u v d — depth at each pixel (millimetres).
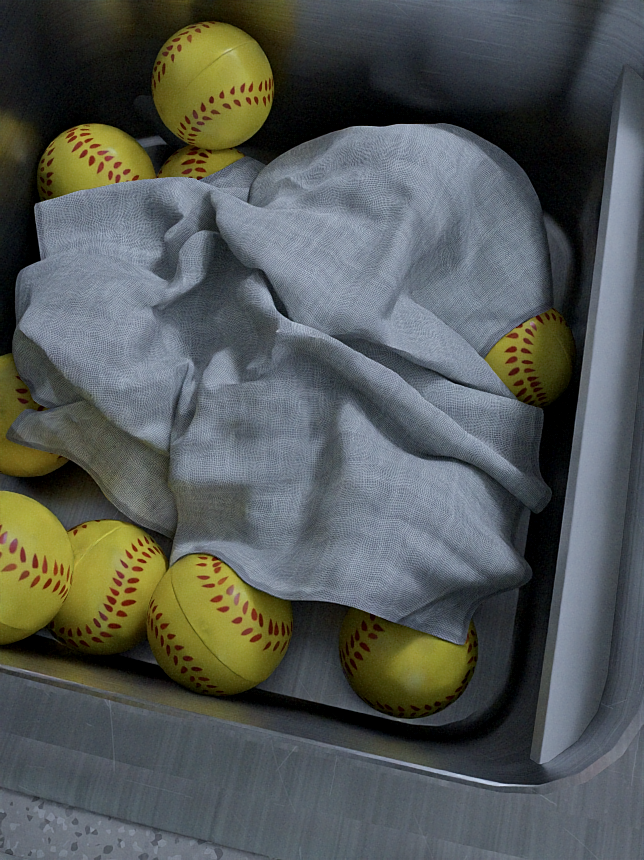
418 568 367
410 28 462
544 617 436
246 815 277
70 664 387
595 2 422
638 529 337
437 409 412
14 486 498
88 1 483
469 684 458
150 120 558
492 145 492
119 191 475
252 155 580
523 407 445
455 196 441
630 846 275
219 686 385
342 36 477
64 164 476
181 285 426
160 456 431
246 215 428
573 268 545
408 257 430
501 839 276
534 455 447
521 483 420
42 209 470
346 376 414
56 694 292
